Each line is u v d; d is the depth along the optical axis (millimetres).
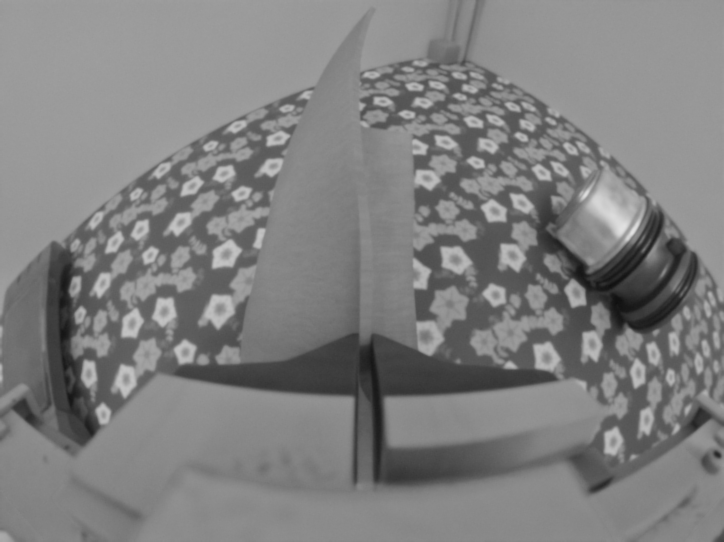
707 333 179
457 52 377
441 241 220
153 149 246
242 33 214
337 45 297
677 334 181
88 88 140
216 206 232
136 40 144
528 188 254
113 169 221
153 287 194
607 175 154
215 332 181
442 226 226
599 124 297
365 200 101
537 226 232
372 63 353
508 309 195
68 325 171
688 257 119
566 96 315
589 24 205
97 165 202
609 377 168
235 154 265
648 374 166
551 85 323
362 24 135
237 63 240
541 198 249
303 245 129
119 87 166
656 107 201
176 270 202
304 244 129
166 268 202
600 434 147
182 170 256
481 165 265
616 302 199
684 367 164
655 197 272
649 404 153
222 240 216
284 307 132
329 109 126
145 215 228
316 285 123
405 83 341
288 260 136
